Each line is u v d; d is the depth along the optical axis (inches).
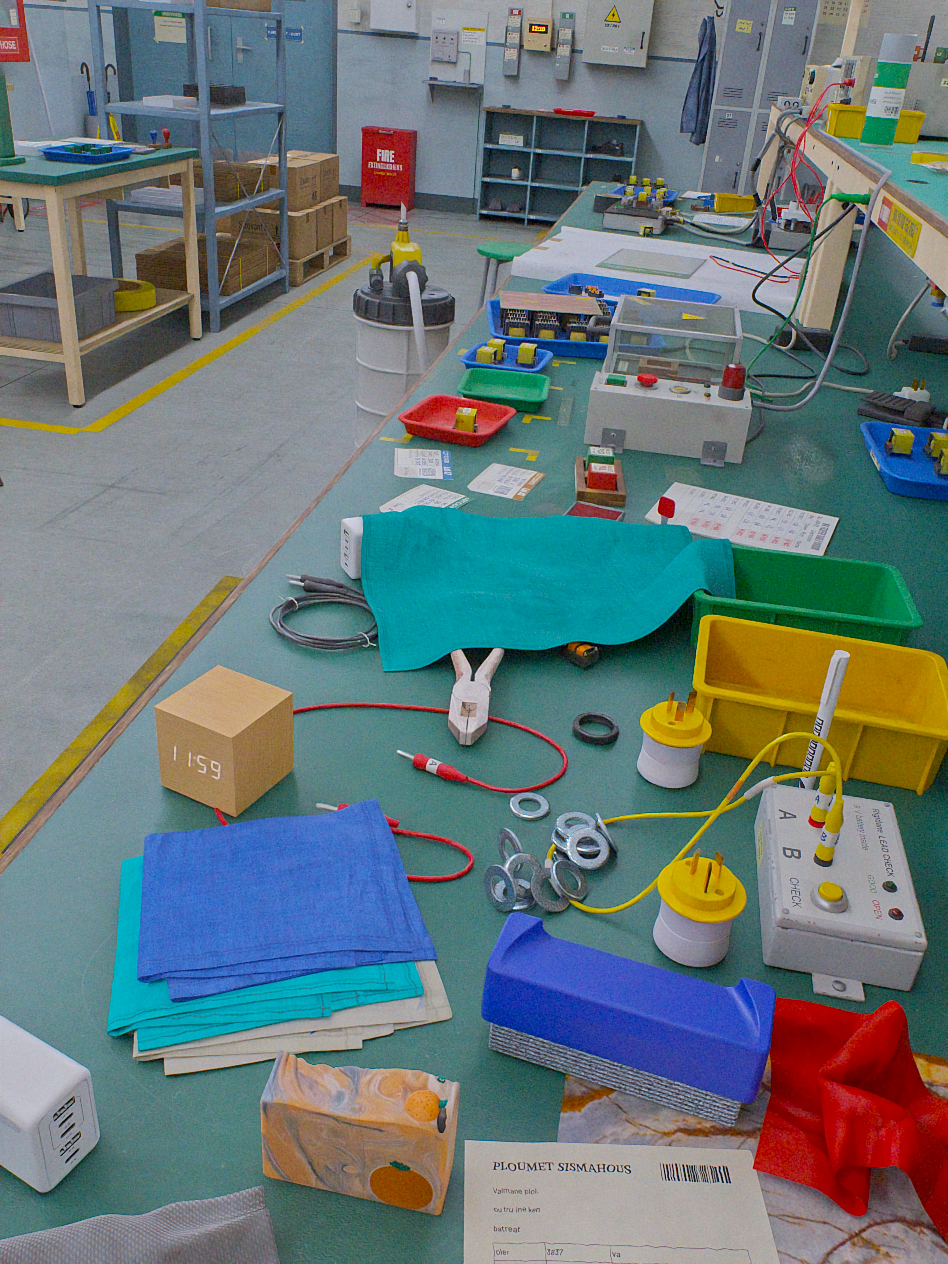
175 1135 21.19
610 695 36.71
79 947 25.21
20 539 110.87
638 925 27.19
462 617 38.91
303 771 31.73
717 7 292.30
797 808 29.19
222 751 28.70
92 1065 22.44
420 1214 20.14
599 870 28.89
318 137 337.35
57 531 113.18
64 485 124.04
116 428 141.98
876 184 63.95
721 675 37.76
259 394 159.23
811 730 32.84
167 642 94.76
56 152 143.85
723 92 290.39
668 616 38.70
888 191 59.81
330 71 327.75
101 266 228.60
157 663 91.47
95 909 26.29
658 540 47.58
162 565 108.06
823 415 67.77
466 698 34.47
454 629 38.23
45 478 125.44
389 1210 20.16
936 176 66.48
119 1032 23.00
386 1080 19.76
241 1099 22.00
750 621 36.96
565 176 323.62
